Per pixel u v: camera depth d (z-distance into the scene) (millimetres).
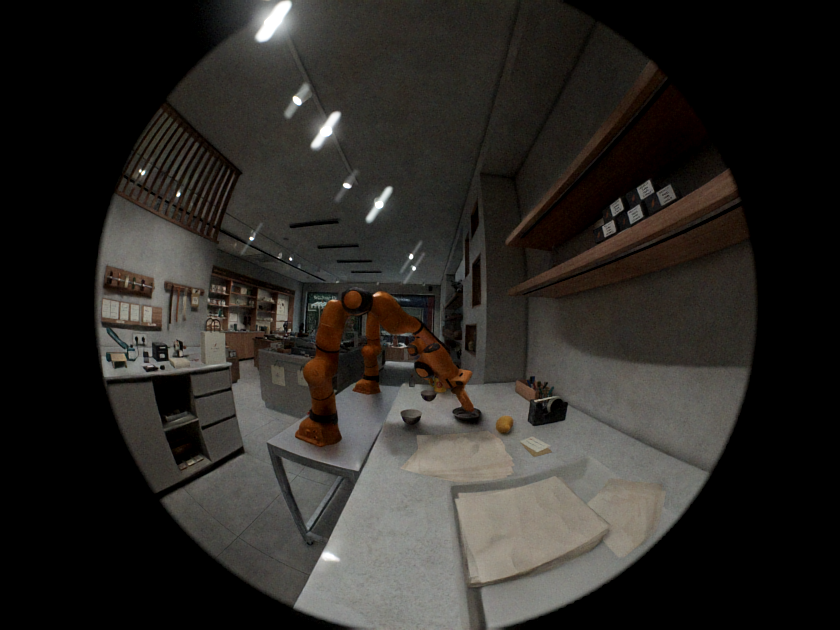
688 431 174
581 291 929
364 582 107
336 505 953
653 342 443
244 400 2248
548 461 482
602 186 516
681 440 187
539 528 189
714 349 159
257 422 1801
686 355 278
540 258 1403
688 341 278
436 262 5514
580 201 650
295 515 537
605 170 434
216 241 1413
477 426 823
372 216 3096
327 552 160
